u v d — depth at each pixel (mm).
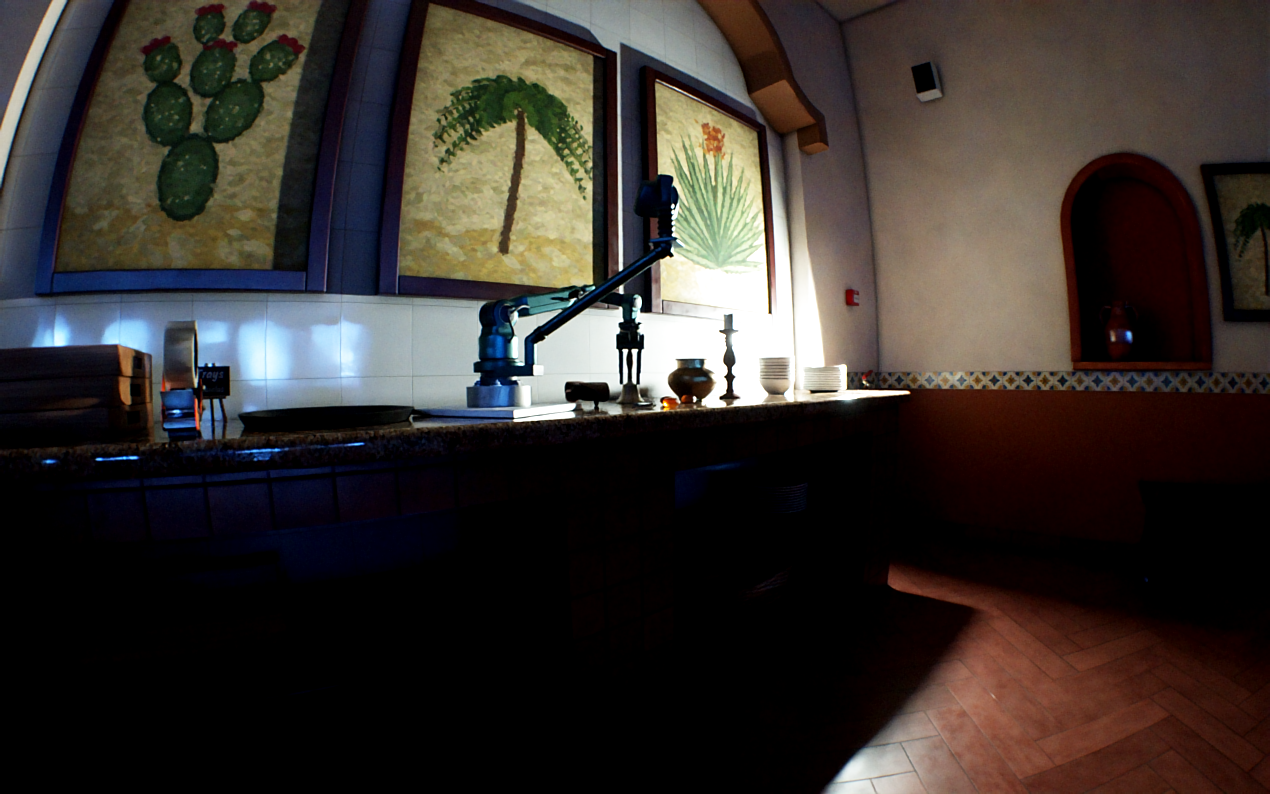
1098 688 970
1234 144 1087
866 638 1627
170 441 521
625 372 1791
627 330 1392
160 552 861
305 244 1090
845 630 1711
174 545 888
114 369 524
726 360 1627
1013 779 769
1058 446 2092
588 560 1021
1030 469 2216
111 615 640
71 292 681
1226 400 1330
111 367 520
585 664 1016
